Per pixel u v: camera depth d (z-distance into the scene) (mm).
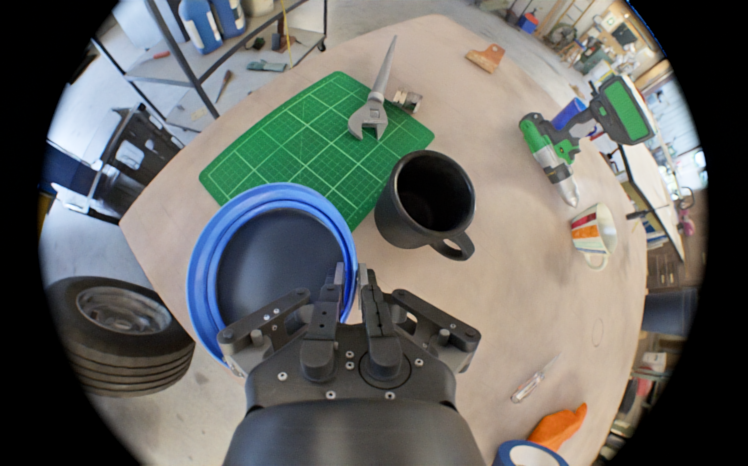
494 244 274
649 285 1290
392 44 307
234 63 1053
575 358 250
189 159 226
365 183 258
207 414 645
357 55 334
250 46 1122
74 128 781
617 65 2409
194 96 935
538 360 238
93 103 883
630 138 153
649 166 832
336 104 286
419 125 302
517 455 168
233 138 246
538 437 186
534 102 423
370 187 258
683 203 632
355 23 1630
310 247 192
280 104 273
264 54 1113
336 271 145
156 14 249
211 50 571
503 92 395
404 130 293
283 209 213
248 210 207
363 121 269
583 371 246
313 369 58
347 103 290
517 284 265
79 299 297
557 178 307
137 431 458
